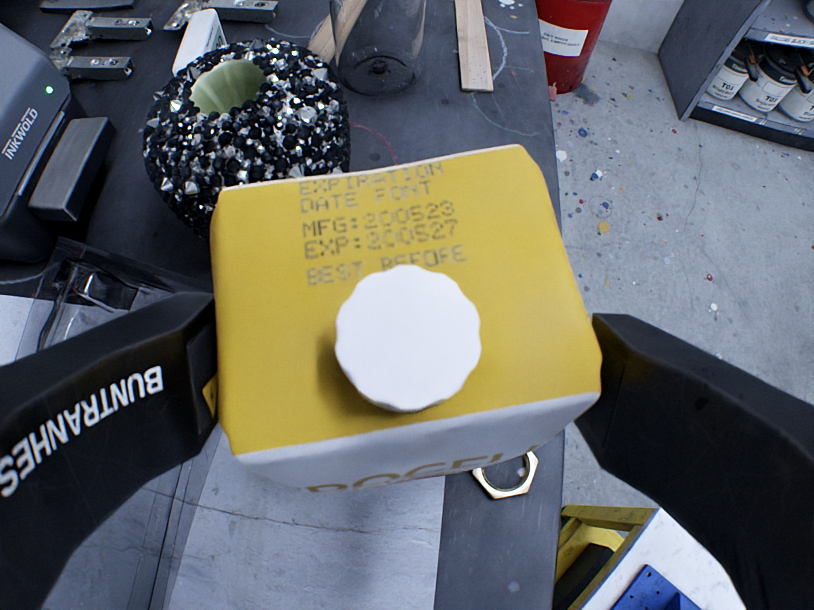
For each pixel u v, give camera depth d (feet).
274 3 1.220
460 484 0.836
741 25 3.599
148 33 1.255
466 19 1.254
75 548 0.180
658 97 5.138
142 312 0.266
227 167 0.686
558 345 0.262
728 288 4.248
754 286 4.267
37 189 0.857
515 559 0.788
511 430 0.270
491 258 0.278
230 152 0.677
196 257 0.980
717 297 4.209
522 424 0.265
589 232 4.403
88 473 0.193
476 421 0.257
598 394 0.256
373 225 0.289
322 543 0.785
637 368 0.258
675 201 4.581
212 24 0.986
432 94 1.148
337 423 0.249
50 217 0.880
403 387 0.223
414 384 0.224
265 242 0.280
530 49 1.229
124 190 1.043
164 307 0.277
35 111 0.816
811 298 4.244
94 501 0.196
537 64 1.206
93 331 0.232
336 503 0.811
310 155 0.739
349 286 0.272
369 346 0.227
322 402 0.251
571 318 0.267
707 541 0.207
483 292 0.272
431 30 1.245
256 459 0.242
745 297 4.220
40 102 0.825
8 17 1.321
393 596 0.754
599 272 4.261
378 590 0.757
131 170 1.064
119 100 1.158
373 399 0.221
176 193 0.725
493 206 0.292
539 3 3.972
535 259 0.278
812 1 3.644
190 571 0.750
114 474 0.212
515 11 1.297
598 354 0.263
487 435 0.271
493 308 0.269
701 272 4.298
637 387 0.259
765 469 0.178
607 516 2.624
